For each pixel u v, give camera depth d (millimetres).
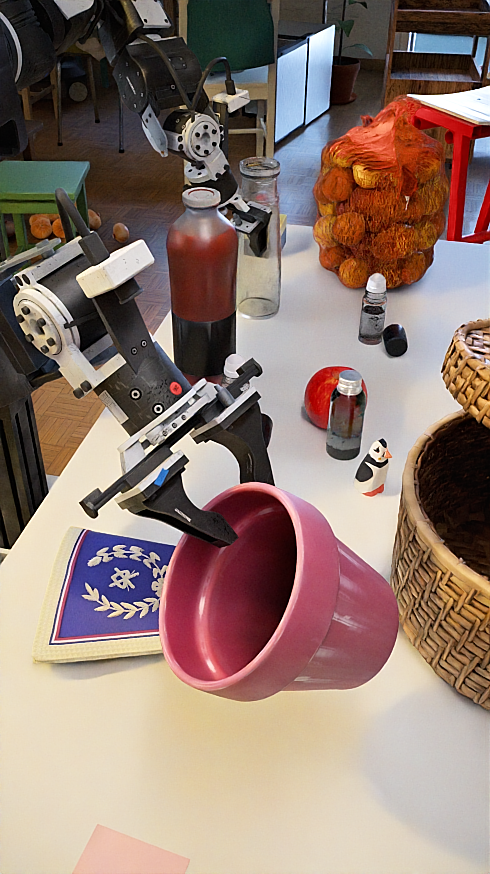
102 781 634
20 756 651
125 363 537
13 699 693
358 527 866
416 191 1184
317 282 1330
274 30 3433
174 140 996
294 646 479
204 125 995
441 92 3754
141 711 685
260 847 593
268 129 3704
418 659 729
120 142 4171
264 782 634
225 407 575
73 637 712
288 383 1089
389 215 1191
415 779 637
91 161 4090
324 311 1251
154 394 540
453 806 619
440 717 681
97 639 715
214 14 3314
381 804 620
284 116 4265
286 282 1330
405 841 597
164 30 1021
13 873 578
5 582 800
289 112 4311
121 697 695
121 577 772
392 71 4172
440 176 1210
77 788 629
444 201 1229
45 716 680
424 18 3582
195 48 3391
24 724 674
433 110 2150
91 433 997
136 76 992
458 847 594
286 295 1293
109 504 893
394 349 1135
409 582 699
